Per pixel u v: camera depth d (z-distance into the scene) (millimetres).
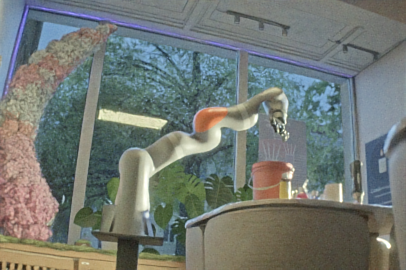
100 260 3134
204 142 2361
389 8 4458
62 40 3810
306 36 4874
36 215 3259
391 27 4560
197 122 2323
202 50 5294
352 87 5570
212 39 5014
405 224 827
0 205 3223
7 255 2920
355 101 5518
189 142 2315
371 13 4362
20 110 3479
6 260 2908
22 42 4819
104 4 4466
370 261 2171
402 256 851
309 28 4721
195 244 2024
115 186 3794
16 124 3447
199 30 4862
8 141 3357
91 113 4334
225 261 1636
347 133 5595
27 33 5093
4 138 3381
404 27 4533
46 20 4771
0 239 2904
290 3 4327
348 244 1546
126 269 2053
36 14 4659
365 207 1620
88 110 4332
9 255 2925
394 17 4442
